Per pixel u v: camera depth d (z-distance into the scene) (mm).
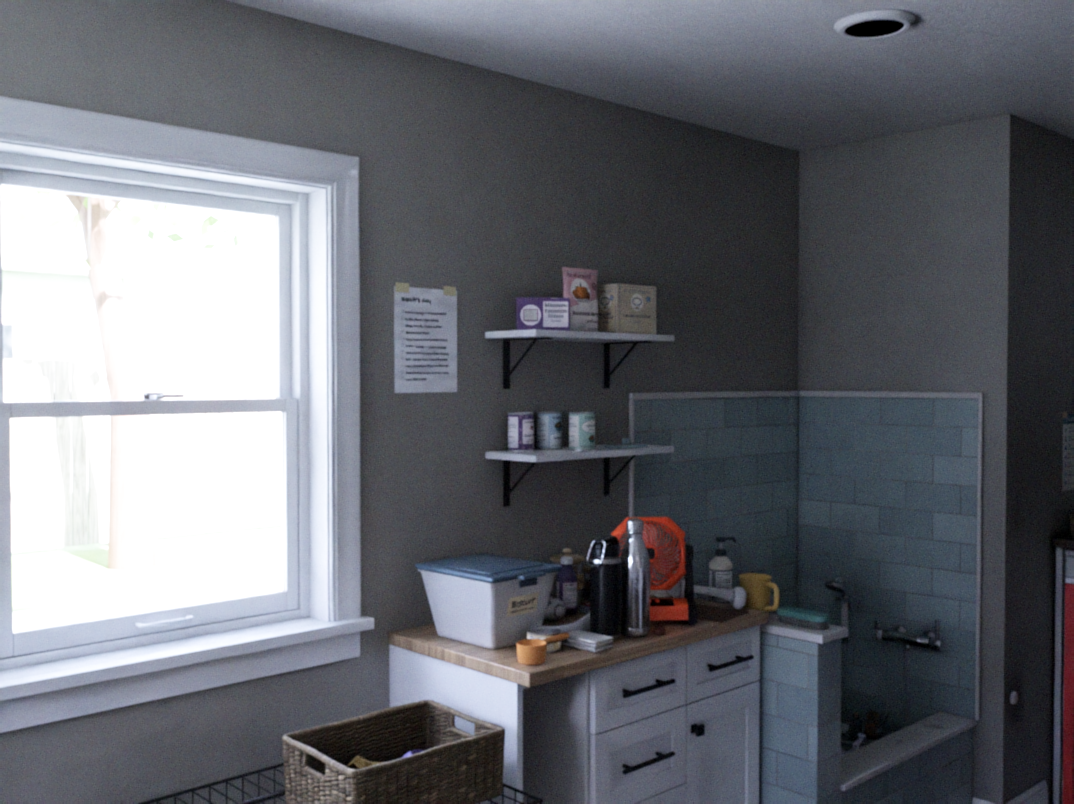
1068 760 3214
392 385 2801
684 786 2840
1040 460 3730
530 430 3031
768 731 3071
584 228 3287
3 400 2263
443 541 2928
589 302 3111
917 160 3743
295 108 2589
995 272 3551
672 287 3583
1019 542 3620
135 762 2345
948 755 3507
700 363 3694
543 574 2641
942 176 3678
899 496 3803
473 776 2289
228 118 2469
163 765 2390
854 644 3943
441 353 2908
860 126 3687
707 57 2897
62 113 2197
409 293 2830
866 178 3886
